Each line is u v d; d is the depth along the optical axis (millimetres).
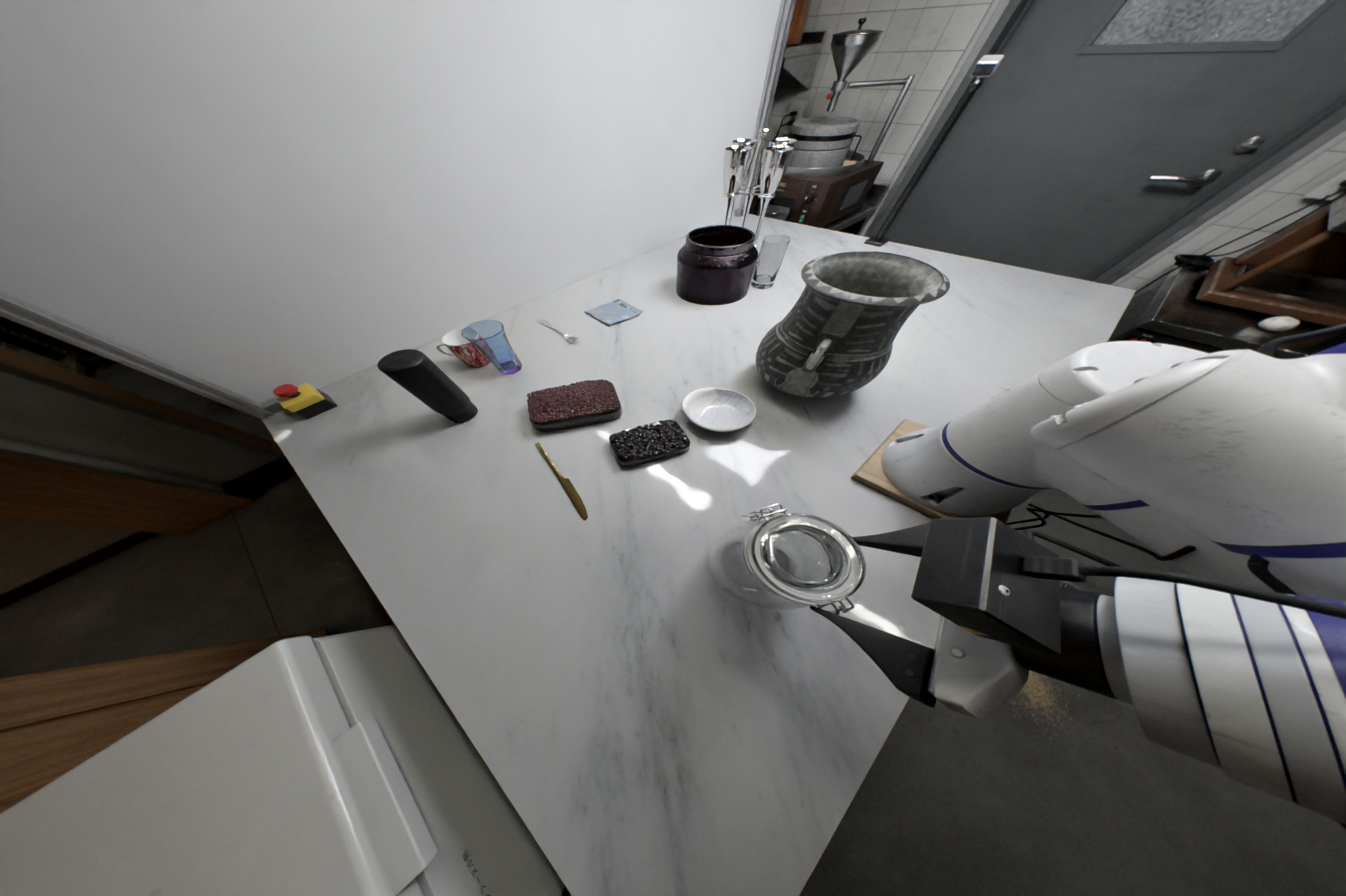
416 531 532
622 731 369
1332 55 793
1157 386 177
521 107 650
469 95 591
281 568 1321
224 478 1451
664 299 944
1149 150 1029
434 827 404
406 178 613
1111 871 771
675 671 401
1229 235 1009
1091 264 1277
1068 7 945
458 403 624
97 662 1144
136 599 1272
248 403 676
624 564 483
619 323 878
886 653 208
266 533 1421
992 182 1281
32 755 559
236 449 1399
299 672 442
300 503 1507
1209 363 170
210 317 574
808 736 359
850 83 1072
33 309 448
